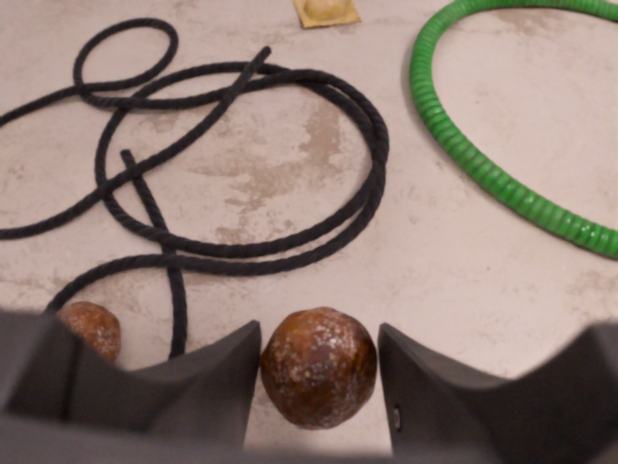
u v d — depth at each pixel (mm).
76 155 272
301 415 129
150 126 280
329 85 290
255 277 228
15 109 287
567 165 254
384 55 303
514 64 298
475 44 308
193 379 78
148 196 245
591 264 223
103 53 320
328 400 125
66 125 285
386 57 302
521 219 238
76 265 234
